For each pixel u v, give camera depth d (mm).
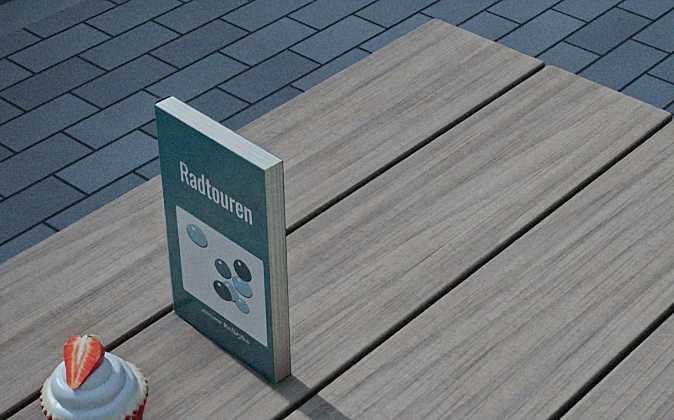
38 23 2973
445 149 1226
